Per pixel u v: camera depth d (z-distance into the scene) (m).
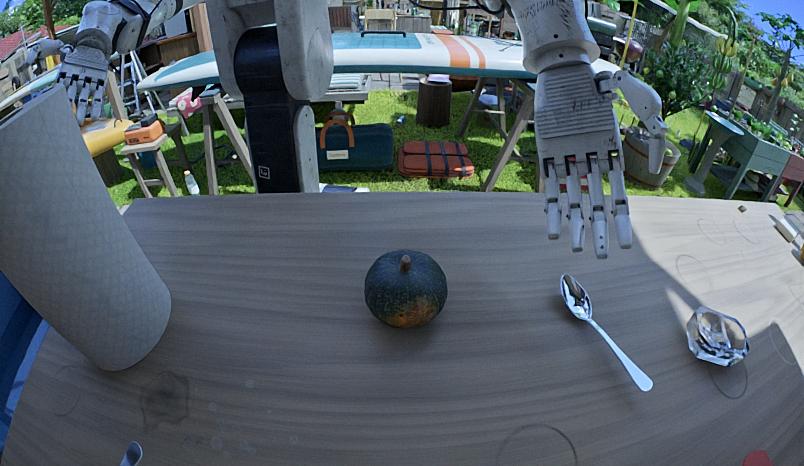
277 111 0.556
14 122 0.083
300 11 0.426
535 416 0.203
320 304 0.281
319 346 0.249
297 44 0.459
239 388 0.211
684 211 0.414
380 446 0.188
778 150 1.526
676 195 2.035
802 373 0.155
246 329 0.254
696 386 0.196
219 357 0.230
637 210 0.409
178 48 2.732
